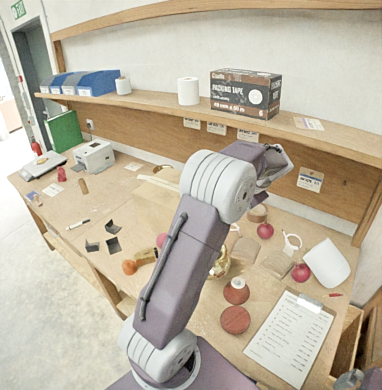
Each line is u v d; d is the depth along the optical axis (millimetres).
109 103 1171
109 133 1829
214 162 324
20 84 2712
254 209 1245
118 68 1481
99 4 1278
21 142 4893
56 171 1729
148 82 1392
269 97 761
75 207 1356
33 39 2263
